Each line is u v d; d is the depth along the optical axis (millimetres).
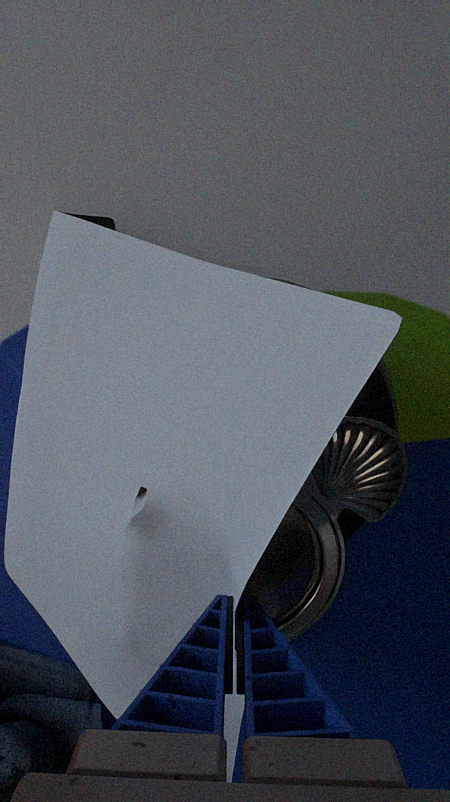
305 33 326
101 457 215
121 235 251
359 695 371
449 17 324
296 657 124
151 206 337
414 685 370
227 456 156
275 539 209
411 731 374
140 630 187
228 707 171
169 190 336
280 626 189
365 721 373
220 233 339
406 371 347
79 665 249
